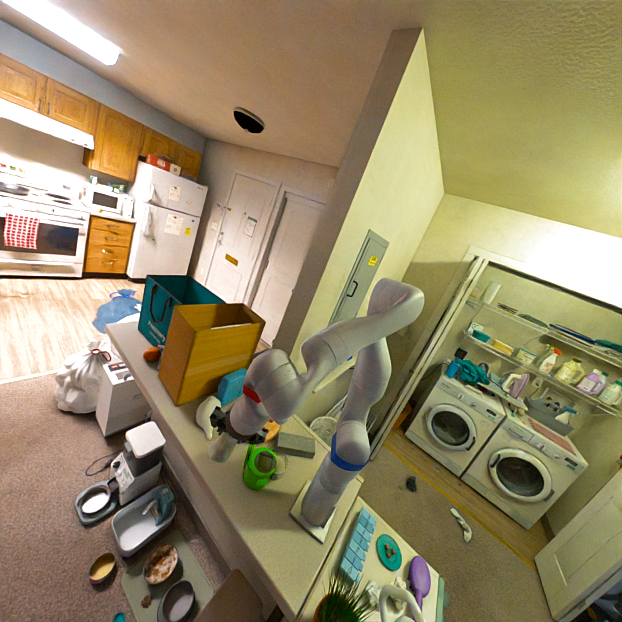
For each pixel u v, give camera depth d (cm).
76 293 253.7
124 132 272.0
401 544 76.7
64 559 92.3
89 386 144.0
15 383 146.1
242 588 88.3
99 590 88.9
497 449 202.4
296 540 59.7
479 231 181.6
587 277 149.7
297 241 281.4
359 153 80.8
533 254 164.4
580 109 73.0
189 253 364.2
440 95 93.0
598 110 70.6
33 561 88.6
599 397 198.7
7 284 223.9
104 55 172.1
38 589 83.3
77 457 125.1
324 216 88.7
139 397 143.4
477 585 140.8
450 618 121.4
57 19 147.0
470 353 274.2
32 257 237.2
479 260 156.7
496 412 201.8
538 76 68.8
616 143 79.0
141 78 212.4
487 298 236.6
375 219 105.6
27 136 235.9
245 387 35.7
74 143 264.6
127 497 114.6
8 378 147.0
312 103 139.7
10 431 123.1
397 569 69.0
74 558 93.6
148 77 203.1
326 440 178.5
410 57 71.2
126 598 89.8
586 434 212.9
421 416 235.6
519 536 184.2
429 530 162.6
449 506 186.9
